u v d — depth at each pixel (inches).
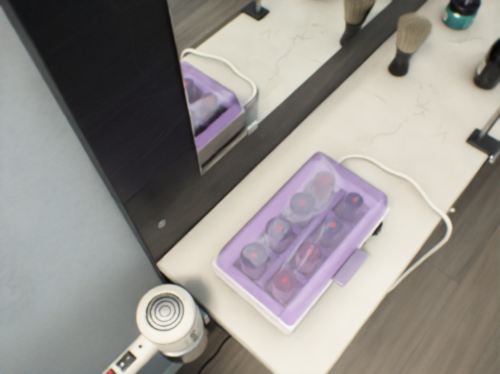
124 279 30.38
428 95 37.09
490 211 69.42
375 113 36.20
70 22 13.77
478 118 35.85
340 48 32.84
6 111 15.19
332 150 34.45
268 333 27.70
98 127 17.61
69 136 18.22
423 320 61.28
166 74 18.93
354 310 28.36
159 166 22.96
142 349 25.21
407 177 32.67
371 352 59.28
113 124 18.20
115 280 29.40
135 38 16.29
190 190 27.50
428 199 31.64
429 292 63.20
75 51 14.57
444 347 59.50
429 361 58.65
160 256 30.00
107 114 17.56
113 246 26.48
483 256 65.78
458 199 70.52
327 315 28.22
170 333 24.28
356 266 27.04
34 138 16.86
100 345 34.07
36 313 24.31
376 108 36.46
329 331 27.73
